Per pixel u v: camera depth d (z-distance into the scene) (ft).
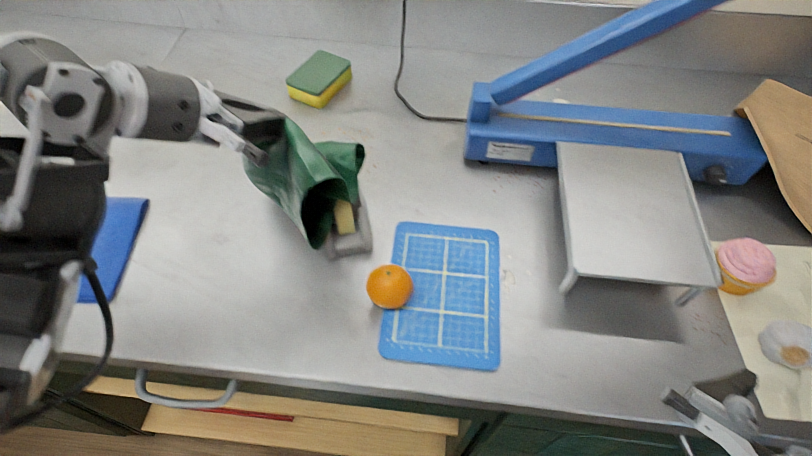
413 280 1.770
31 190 0.995
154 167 2.095
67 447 4.077
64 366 2.147
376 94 2.419
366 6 2.492
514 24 2.481
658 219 1.725
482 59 2.611
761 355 1.635
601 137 1.971
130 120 1.115
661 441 2.047
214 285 1.755
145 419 3.946
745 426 1.022
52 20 2.741
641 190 1.806
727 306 1.742
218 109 1.257
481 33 2.544
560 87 2.479
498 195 2.038
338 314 1.696
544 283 1.787
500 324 1.672
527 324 1.687
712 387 1.133
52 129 0.989
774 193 2.072
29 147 0.907
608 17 2.396
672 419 1.507
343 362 1.593
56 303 1.140
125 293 1.730
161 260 1.815
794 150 2.208
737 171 1.984
